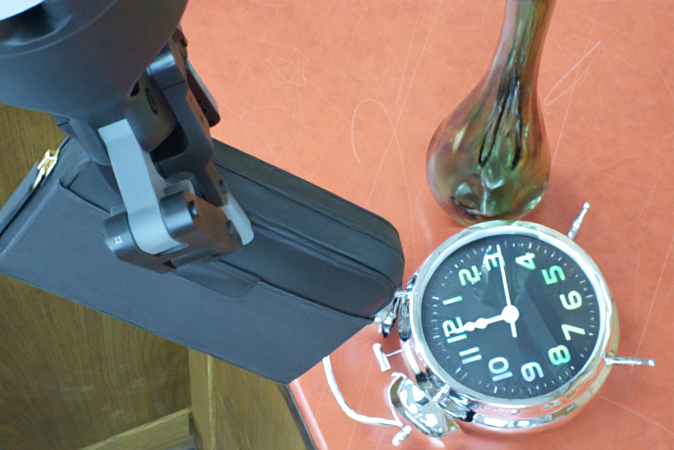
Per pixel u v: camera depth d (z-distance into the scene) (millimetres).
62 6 370
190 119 452
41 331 1366
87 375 1492
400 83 926
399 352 845
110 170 460
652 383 845
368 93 921
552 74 935
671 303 868
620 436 830
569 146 912
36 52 381
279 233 527
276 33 938
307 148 902
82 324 1389
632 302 867
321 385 834
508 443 824
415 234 879
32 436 1567
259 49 932
